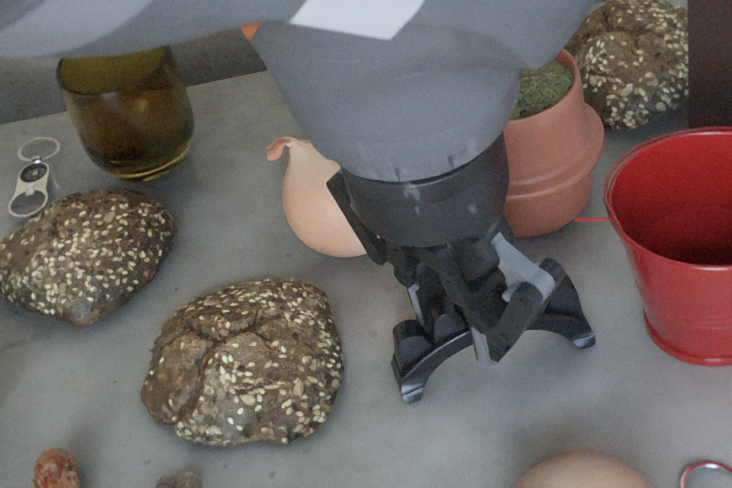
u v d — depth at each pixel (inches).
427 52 17.89
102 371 30.40
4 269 32.10
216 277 32.07
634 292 29.35
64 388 30.22
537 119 28.56
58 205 32.67
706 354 27.27
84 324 31.23
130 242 31.75
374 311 30.30
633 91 32.80
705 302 25.72
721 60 30.06
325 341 28.56
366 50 17.89
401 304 30.32
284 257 32.17
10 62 42.78
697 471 25.69
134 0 12.01
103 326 31.49
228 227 33.35
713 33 29.61
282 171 34.62
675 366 27.64
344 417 28.17
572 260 30.40
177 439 28.53
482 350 26.91
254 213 33.57
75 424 29.35
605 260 30.22
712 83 30.55
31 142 37.24
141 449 28.50
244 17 13.49
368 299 30.62
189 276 32.26
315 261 31.87
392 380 28.69
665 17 33.72
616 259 30.18
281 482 27.22
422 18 15.11
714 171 27.92
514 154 29.09
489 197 23.01
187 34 13.40
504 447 26.89
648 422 26.72
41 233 32.05
